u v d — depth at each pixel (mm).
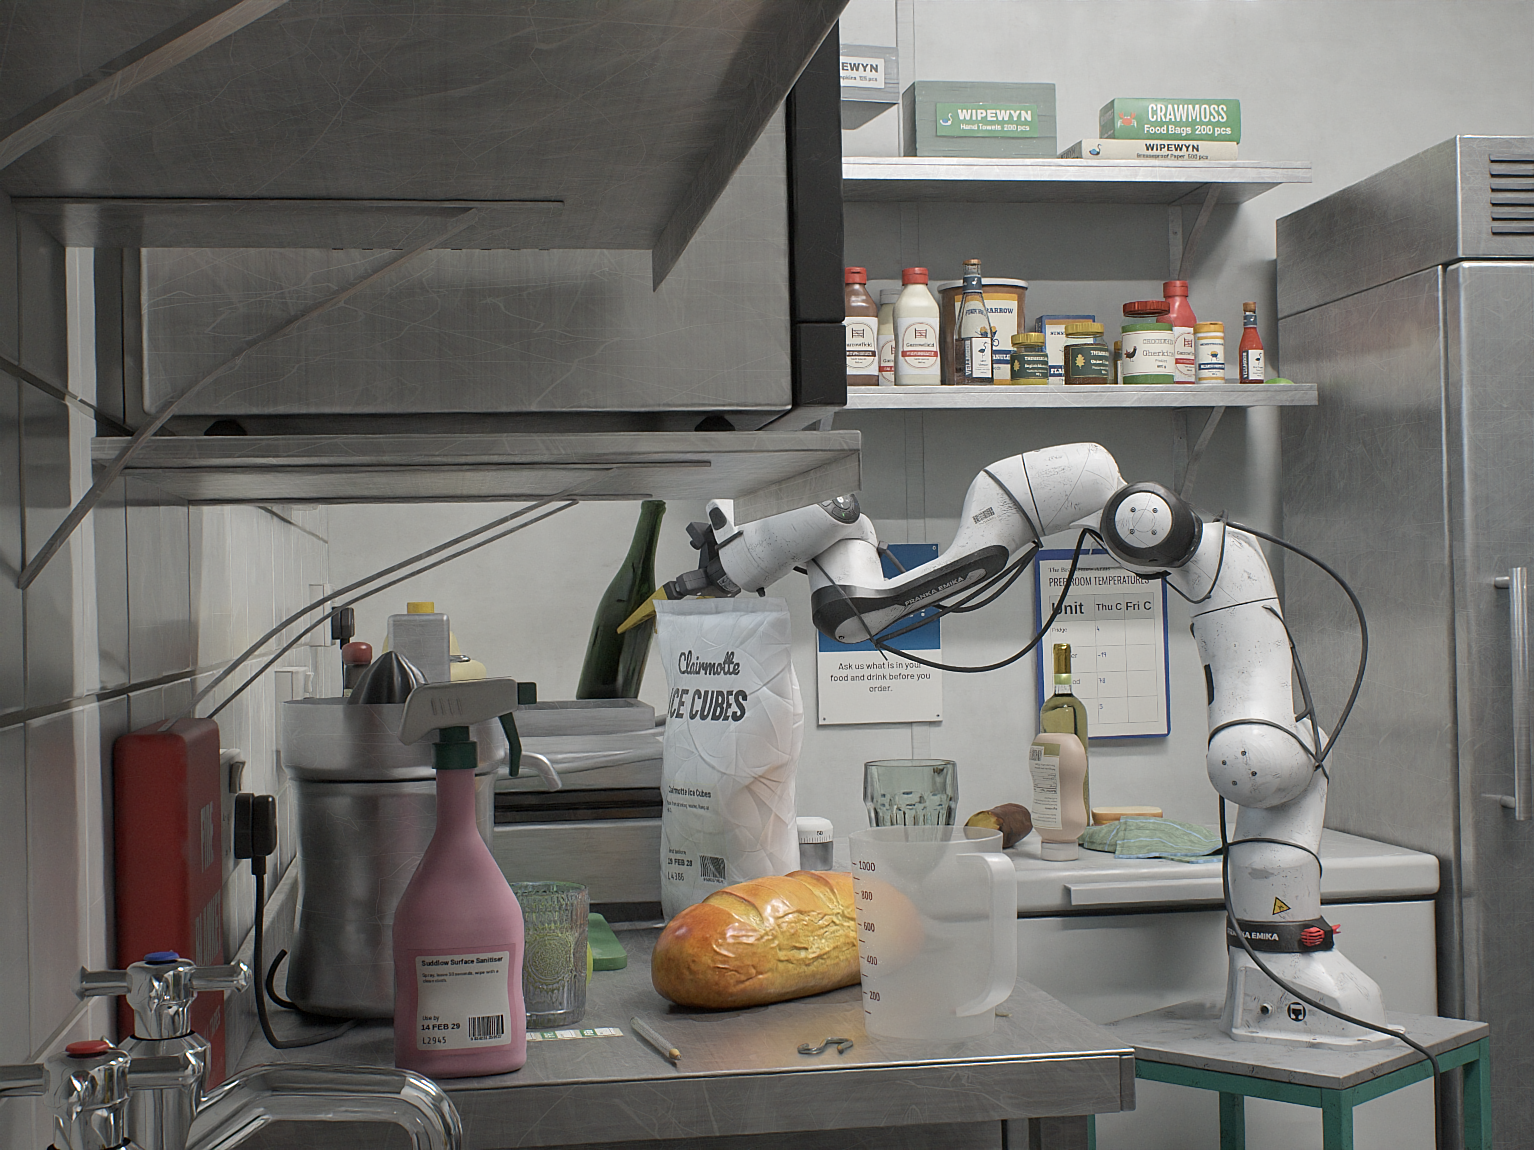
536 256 1169
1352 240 3256
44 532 980
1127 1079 1516
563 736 2448
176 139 815
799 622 3503
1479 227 2922
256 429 1239
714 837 2008
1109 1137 2903
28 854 933
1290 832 2615
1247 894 2596
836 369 1193
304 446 1134
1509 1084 2904
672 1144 1735
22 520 935
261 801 1554
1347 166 3659
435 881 1473
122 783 1161
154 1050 847
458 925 1467
